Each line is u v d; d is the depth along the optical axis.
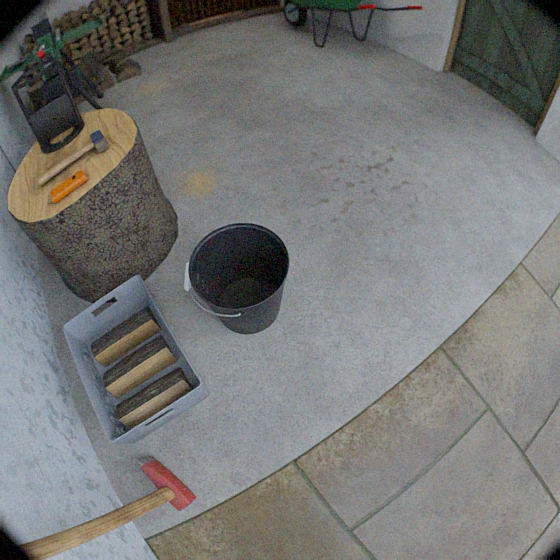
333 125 1.632
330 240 1.261
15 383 0.648
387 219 1.312
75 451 0.757
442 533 0.739
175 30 2.577
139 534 0.740
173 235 1.256
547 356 1.004
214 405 0.970
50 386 0.844
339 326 1.094
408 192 1.390
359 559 0.721
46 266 1.229
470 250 1.241
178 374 0.944
